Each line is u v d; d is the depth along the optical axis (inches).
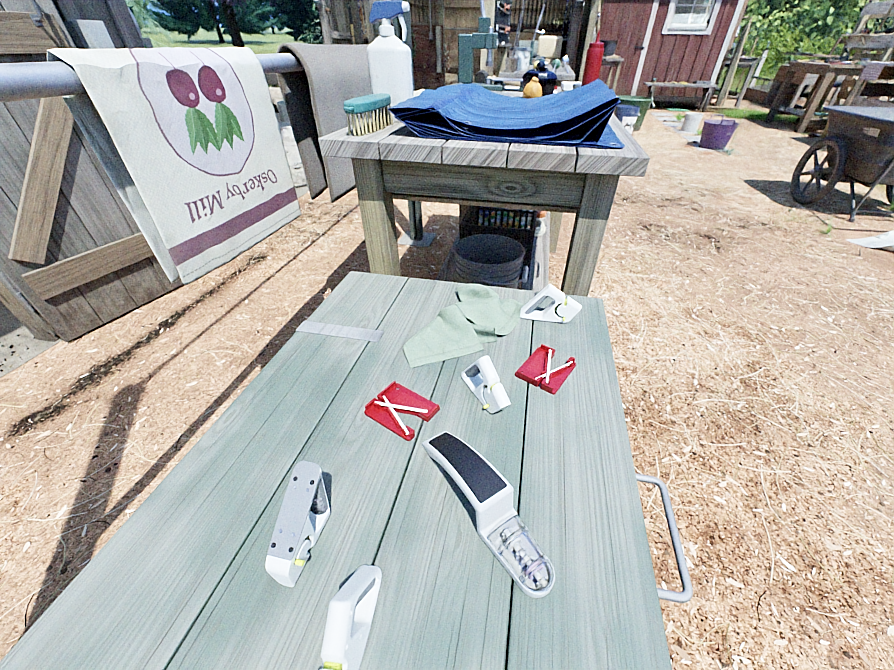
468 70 65.70
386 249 40.45
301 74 46.36
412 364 25.84
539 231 75.42
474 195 35.60
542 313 30.39
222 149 32.66
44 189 54.25
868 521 40.66
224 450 20.34
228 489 18.59
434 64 318.80
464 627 14.34
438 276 62.07
